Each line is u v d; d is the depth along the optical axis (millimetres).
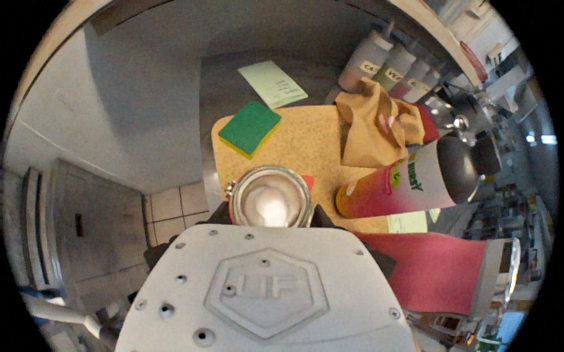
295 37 294
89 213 414
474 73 107
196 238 68
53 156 189
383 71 244
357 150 227
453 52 89
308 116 260
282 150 237
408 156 106
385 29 141
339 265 56
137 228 833
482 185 1488
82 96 157
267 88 264
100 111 251
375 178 143
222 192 209
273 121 219
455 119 419
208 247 63
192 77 338
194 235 71
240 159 224
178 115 462
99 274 360
